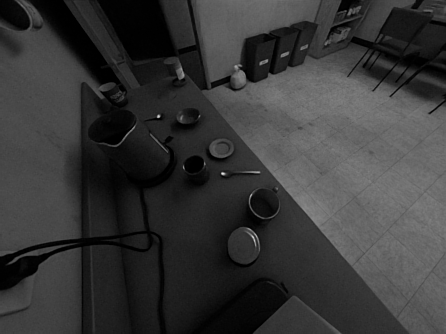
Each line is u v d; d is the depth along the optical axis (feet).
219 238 1.341
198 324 1.046
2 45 1.308
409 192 4.391
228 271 1.204
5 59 1.264
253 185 1.611
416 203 4.209
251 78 8.043
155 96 2.651
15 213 0.820
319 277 1.156
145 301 1.127
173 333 1.027
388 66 8.375
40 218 0.920
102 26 4.068
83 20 2.365
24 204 0.879
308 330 0.352
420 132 5.628
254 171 1.685
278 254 1.252
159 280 1.193
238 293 1.127
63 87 1.872
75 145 1.547
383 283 3.300
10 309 0.632
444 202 4.188
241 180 1.651
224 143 1.937
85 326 0.839
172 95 2.643
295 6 7.216
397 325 0.999
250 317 0.944
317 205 4.309
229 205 1.502
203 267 1.227
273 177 1.653
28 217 0.866
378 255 3.585
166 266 1.243
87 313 0.869
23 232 0.811
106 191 1.533
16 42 1.489
